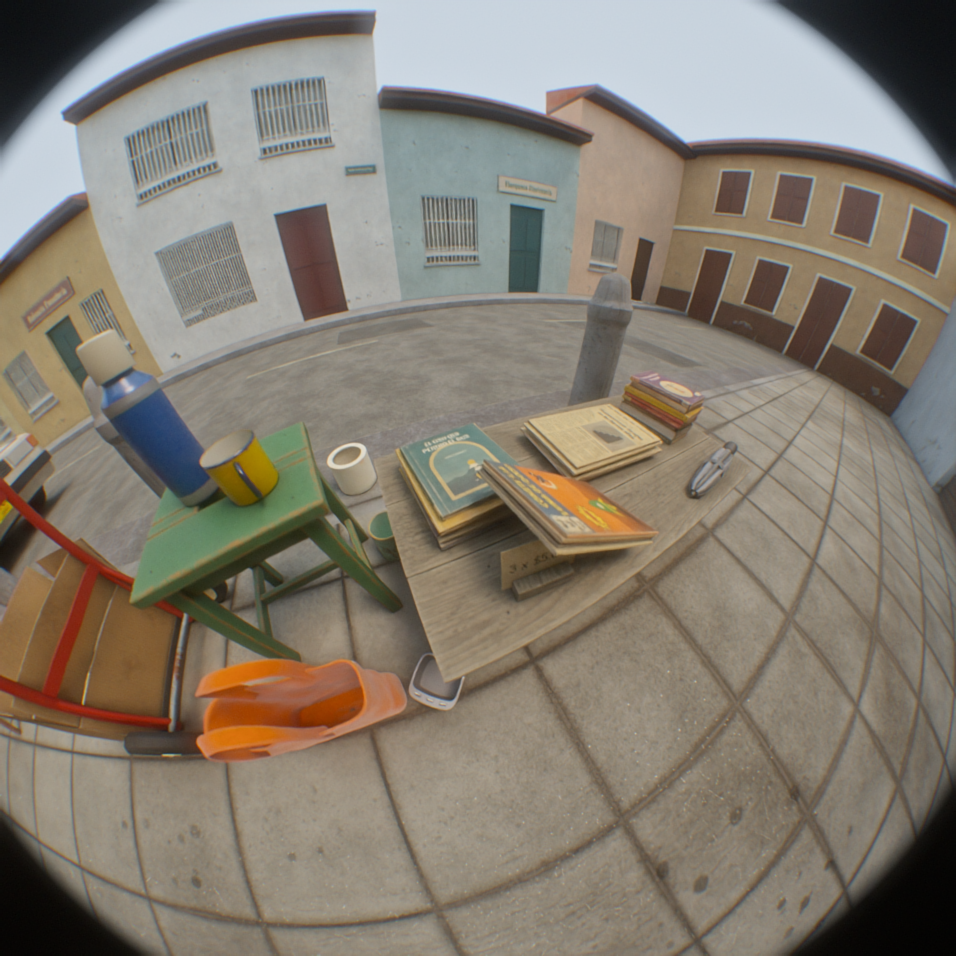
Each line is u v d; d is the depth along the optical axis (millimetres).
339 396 1572
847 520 629
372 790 314
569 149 3678
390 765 353
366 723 381
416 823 273
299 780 307
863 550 501
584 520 270
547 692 453
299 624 563
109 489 1016
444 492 406
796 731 240
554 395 1440
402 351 2259
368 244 4257
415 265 4950
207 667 443
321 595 626
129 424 187
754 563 596
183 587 226
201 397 2088
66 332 1855
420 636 556
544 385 1548
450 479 428
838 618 380
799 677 326
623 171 4251
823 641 358
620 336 757
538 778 330
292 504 299
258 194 2662
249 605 588
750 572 578
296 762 333
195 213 2286
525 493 282
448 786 328
